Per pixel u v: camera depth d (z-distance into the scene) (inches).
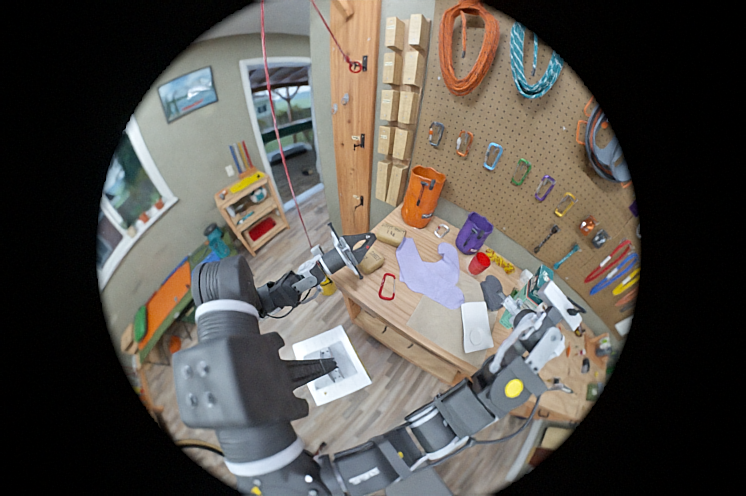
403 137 20.25
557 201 11.34
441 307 18.02
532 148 10.57
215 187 43.39
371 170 32.33
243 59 18.43
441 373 32.27
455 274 20.86
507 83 7.27
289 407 4.56
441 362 34.30
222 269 6.35
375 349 43.65
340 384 23.58
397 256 22.64
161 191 23.99
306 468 2.13
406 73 12.36
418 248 24.02
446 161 20.78
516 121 9.96
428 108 16.37
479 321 16.15
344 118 25.10
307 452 3.51
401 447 4.03
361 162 31.06
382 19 7.25
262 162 56.75
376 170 31.94
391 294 19.19
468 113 13.55
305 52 31.89
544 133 8.13
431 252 23.62
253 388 3.47
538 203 13.92
